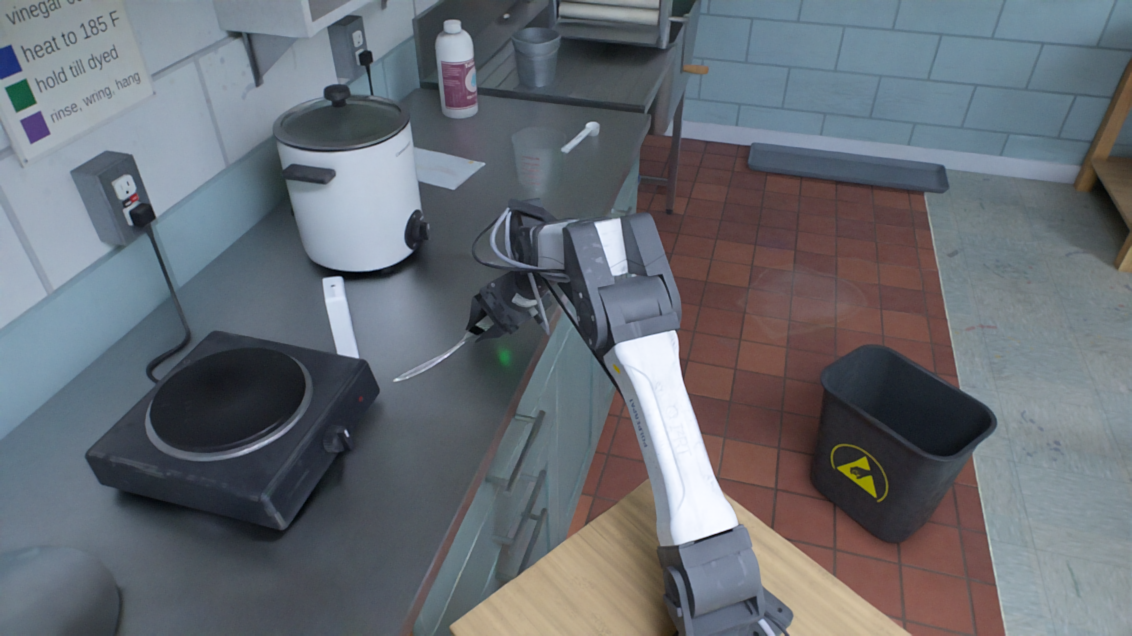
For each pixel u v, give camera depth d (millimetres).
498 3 2463
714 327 2659
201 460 887
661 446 704
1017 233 3169
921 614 1801
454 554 1007
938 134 3556
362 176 1195
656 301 741
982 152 3552
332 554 872
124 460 888
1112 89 3255
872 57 3433
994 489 2099
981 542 1962
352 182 1195
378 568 858
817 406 2352
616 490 2088
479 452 996
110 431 923
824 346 2581
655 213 3280
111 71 1092
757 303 2771
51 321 1073
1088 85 3270
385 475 964
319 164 1176
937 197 3409
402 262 1348
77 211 1084
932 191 3431
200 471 875
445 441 1011
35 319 1048
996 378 2459
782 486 2102
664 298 743
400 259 1325
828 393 1880
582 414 1818
